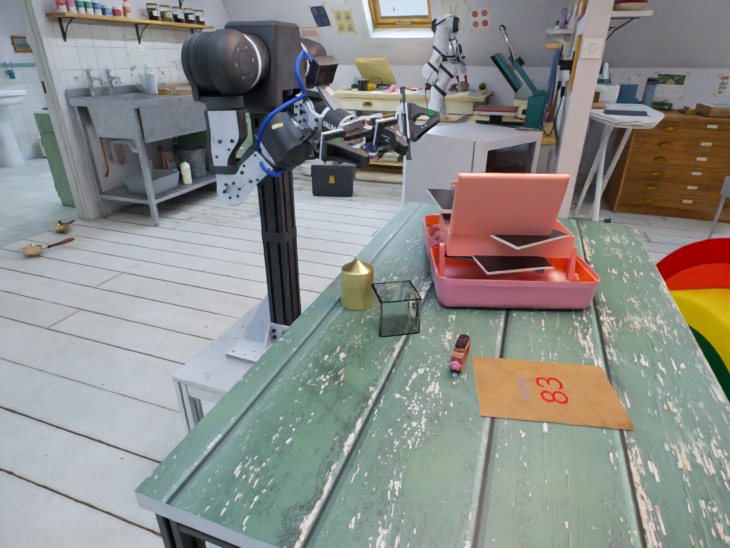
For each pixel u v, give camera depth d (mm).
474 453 597
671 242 3189
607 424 642
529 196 881
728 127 3293
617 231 1361
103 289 2522
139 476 1400
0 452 1482
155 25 3862
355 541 488
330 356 789
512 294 908
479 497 537
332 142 716
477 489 547
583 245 1259
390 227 1386
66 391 1752
